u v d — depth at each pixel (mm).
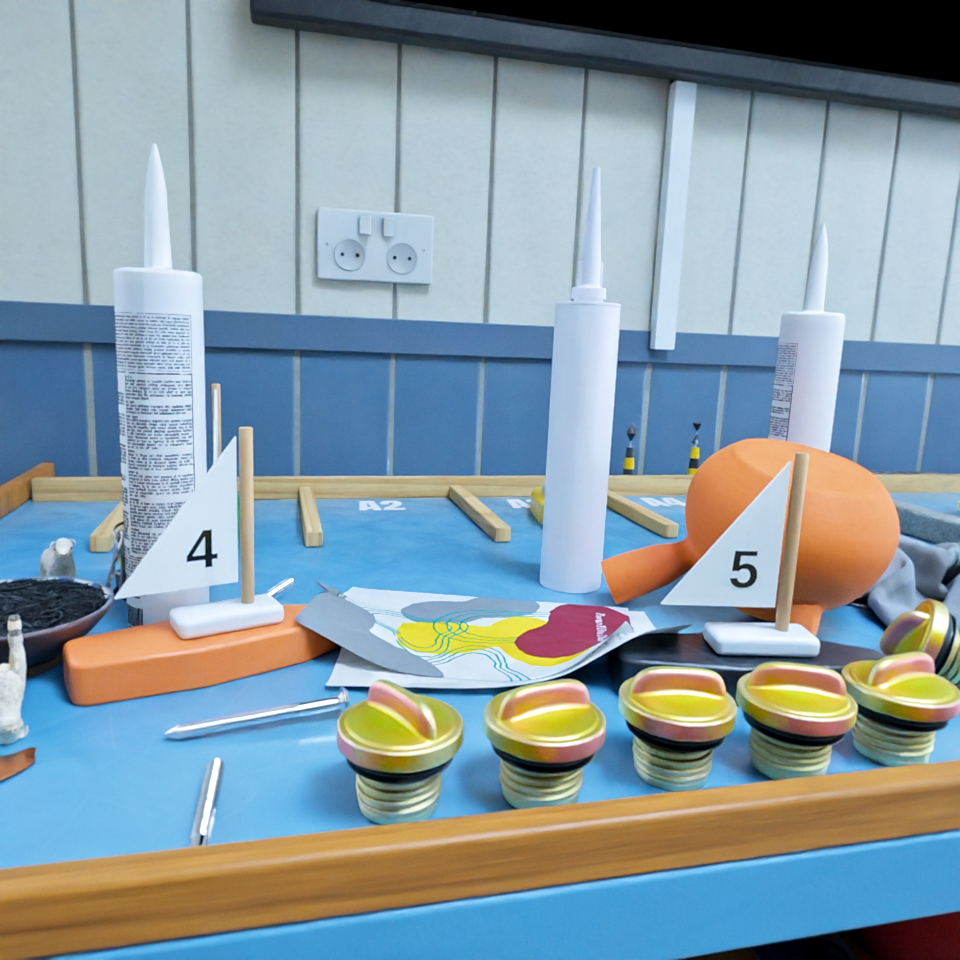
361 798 321
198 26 905
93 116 896
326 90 951
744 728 409
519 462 1100
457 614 555
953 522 804
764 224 1124
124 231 926
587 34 963
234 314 966
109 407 958
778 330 1161
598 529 614
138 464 465
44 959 244
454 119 994
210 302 963
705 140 1079
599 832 284
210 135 929
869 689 374
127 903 245
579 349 583
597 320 578
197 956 254
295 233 974
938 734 411
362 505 898
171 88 910
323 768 355
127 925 247
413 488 949
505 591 614
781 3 1014
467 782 349
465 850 271
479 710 416
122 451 472
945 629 449
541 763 315
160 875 247
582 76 1023
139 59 897
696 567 444
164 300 450
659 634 472
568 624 545
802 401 640
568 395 592
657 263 1085
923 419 1254
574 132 1033
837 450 1226
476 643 504
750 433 1182
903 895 327
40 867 248
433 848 268
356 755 304
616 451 1133
